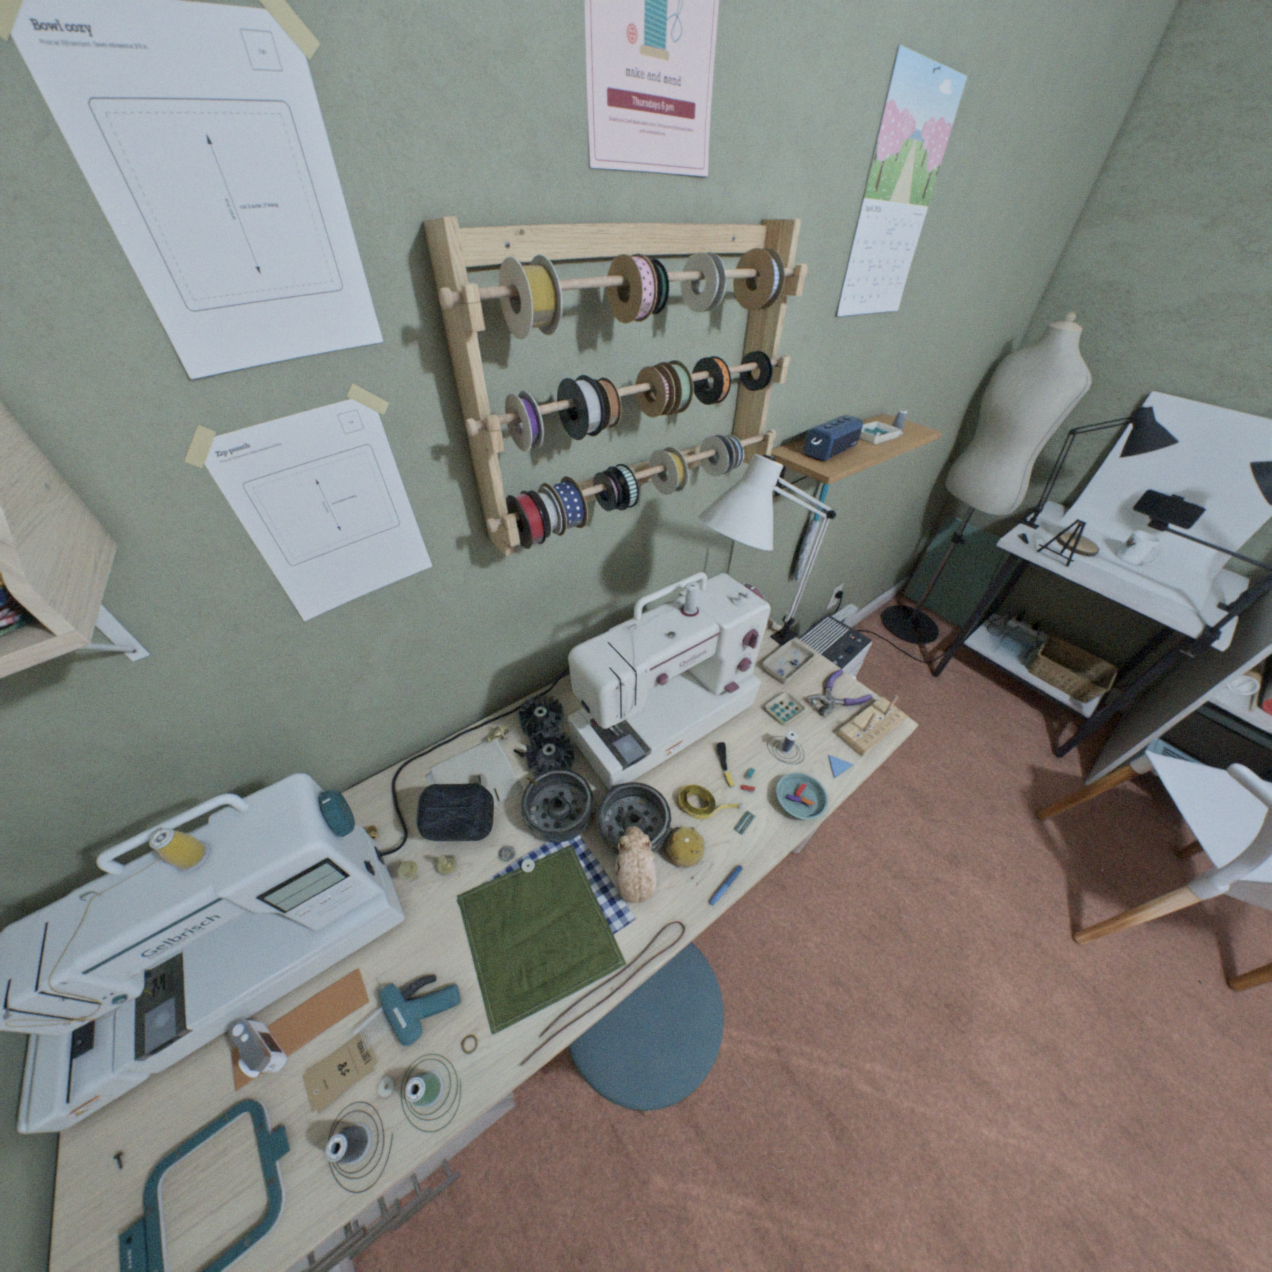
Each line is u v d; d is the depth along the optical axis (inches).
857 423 42.49
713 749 38.08
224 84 13.69
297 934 25.00
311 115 15.36
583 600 40.91
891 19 25.53
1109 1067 41.62
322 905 23.96
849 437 42.21
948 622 92.62
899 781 66.95
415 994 25.73
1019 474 63.47
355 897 25.35
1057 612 77.80
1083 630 75.41
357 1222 27.40
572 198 22.22
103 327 15.35
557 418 29.38
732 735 39.03
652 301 23.55
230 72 13.61
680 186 24.87
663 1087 30.29
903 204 35.37
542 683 44.08
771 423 42.13
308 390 20.60
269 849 20.84
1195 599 52.05
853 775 35.92
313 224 17.27
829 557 67.11
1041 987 47.15
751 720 40.11
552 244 22.54
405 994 25.19
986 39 30.37
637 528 39.74
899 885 56.23
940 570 81.84
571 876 30.84
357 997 25.48
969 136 35.28
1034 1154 37.57
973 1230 34.45
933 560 91.71
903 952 50.70
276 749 30.53
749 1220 35.78
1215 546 44.75
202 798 28.99
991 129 36.28
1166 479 58.14
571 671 31.39
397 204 18.46
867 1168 37.80
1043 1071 41.88
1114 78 42.27
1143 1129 38.06
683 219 26.16
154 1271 17.08
